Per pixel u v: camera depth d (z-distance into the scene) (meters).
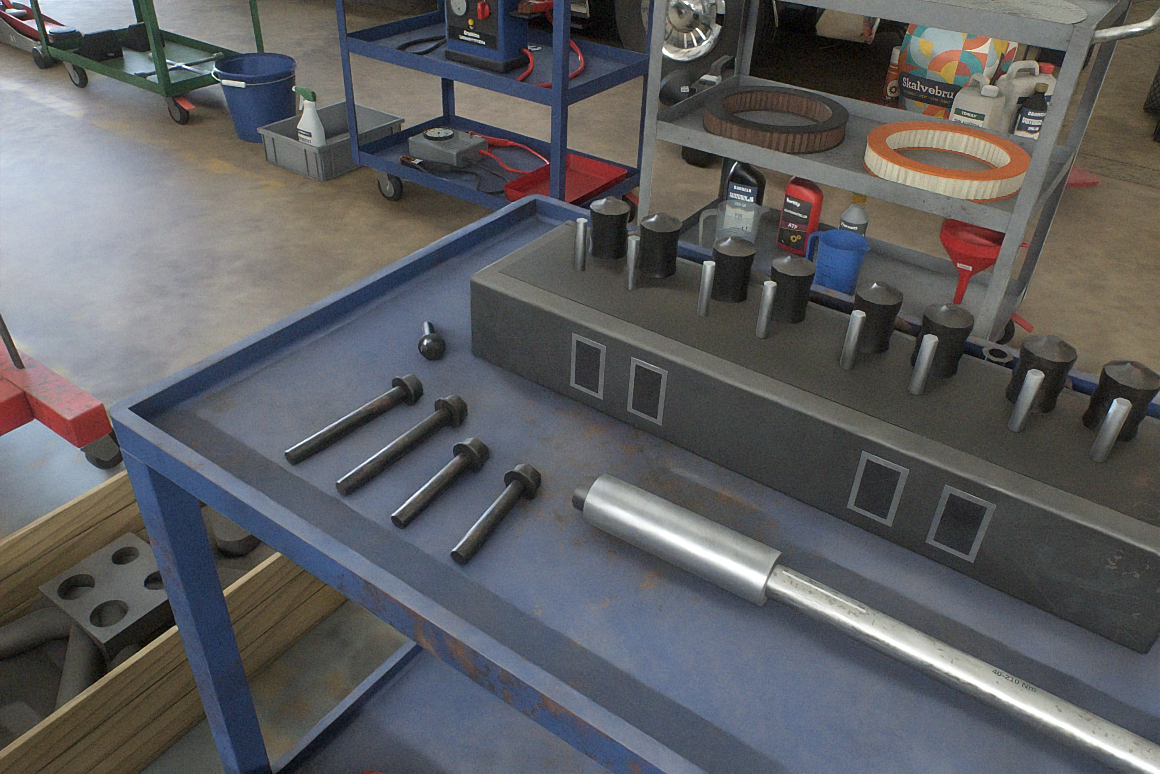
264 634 1.407
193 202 2.856
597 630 0.524
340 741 1.011
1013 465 0.542
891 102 3.644
